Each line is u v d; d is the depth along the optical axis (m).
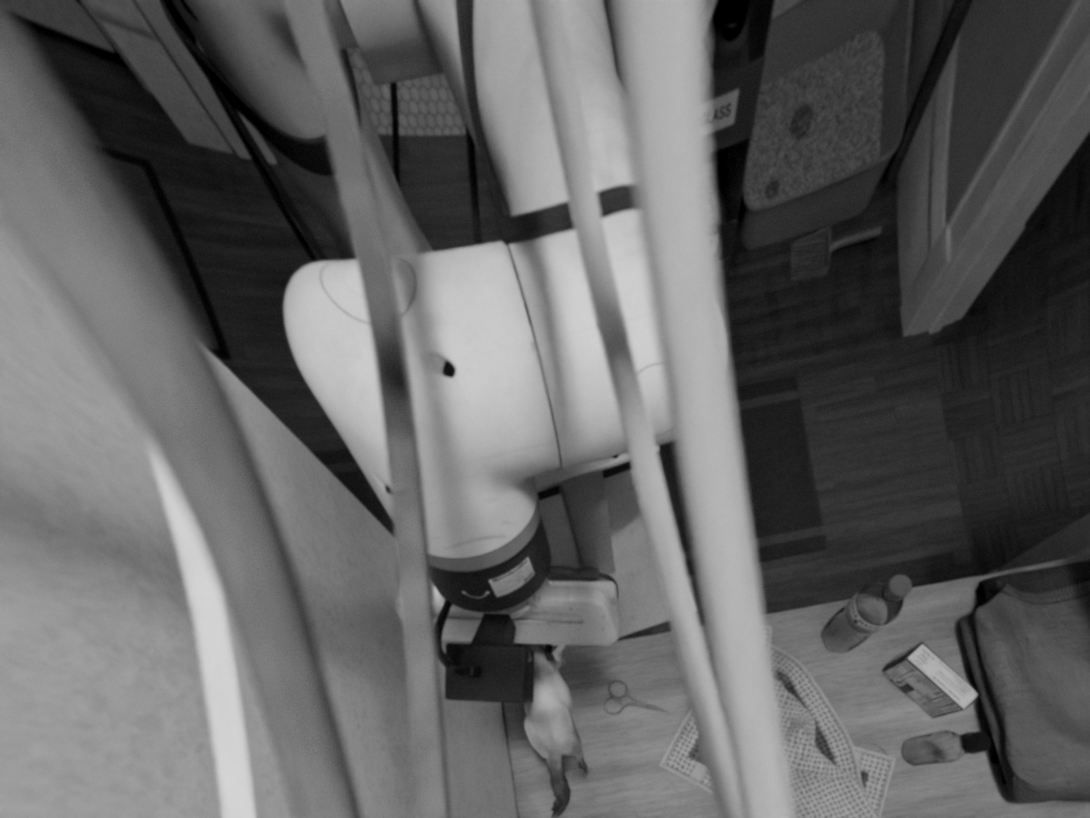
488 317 0.295
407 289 0.294
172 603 0.281
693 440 0.092
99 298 0.085
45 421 0.261
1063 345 1.932
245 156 1.998
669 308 0.087
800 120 1.929
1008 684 0.819
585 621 0.508
